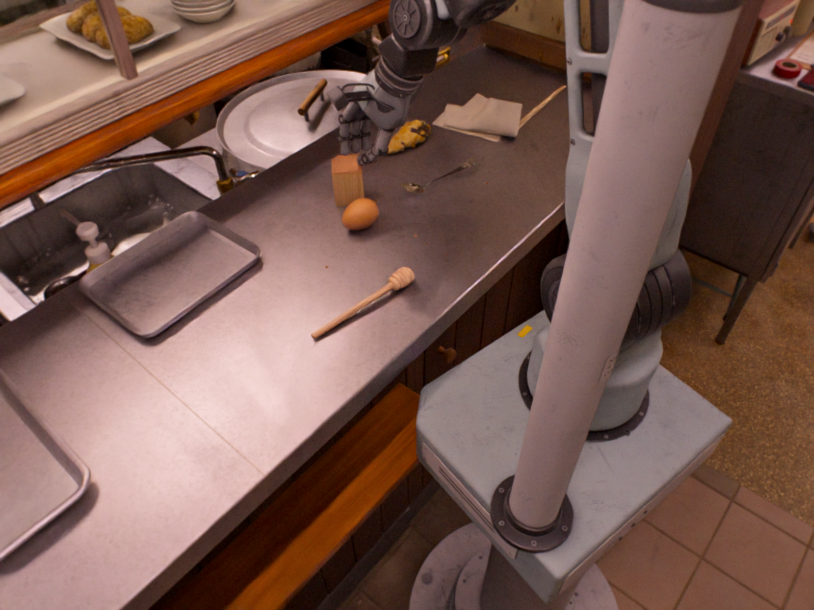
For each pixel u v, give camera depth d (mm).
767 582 1484
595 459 716
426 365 1189
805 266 2245
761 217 1670
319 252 888
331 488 984
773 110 1498
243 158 1421
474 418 758
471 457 721
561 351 450
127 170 1354
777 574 1496
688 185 564
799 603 1447
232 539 931
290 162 1046
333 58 3041
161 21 888
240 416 700
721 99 1156
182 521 615
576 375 456
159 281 851
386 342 771
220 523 622
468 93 1200
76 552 594
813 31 1640
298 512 957
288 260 878
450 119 1104
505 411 764
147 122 807
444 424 753
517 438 738
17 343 779
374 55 3264
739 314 1887
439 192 982
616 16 475
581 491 689
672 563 1521
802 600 1452
